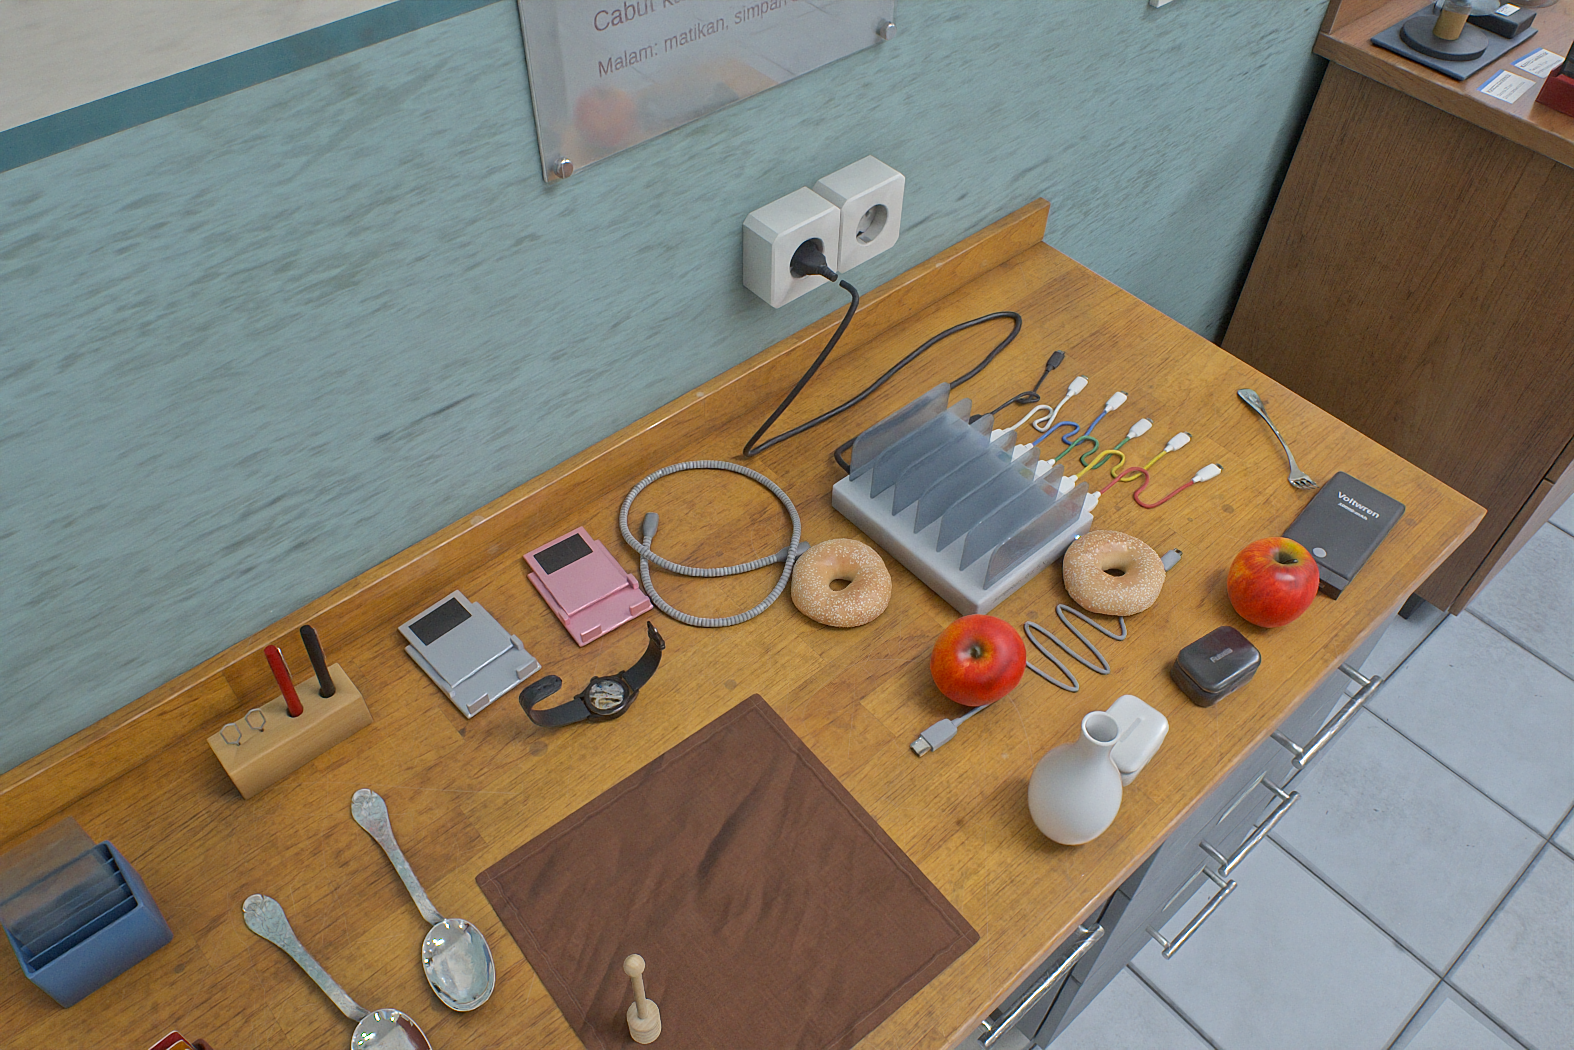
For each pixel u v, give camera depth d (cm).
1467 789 173.5
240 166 68.3
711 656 95.8
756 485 108.2
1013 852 85.1
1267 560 95.3
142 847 83.9
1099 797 80.0
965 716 92.0
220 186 68.1
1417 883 163.7
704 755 89.7
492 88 76.5
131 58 61.0
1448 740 178.9
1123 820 86.9
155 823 85.2
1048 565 102.0
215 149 66.7
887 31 96.4
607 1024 76.5
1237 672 92.1
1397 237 161.8
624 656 95.6
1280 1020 151.1
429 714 91.6
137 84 61.9
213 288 71.6
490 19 73.5
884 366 119.3
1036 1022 137.9
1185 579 102.0
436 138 75.9
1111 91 128.1
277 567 88.1
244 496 82.2
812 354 116.3
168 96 63.3
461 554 98.7
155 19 60.6
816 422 113.1
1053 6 112.0
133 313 69.1
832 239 103.5
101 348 69.0
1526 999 153.3
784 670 95.0
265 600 89.2
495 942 80.0
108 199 64.3
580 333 95.1
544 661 95.1
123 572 79.1
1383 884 163.5
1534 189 145.3
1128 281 159.8
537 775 88.4
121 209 65.1
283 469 83.1
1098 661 96.2
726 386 109.8
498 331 89.1
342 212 74.4
